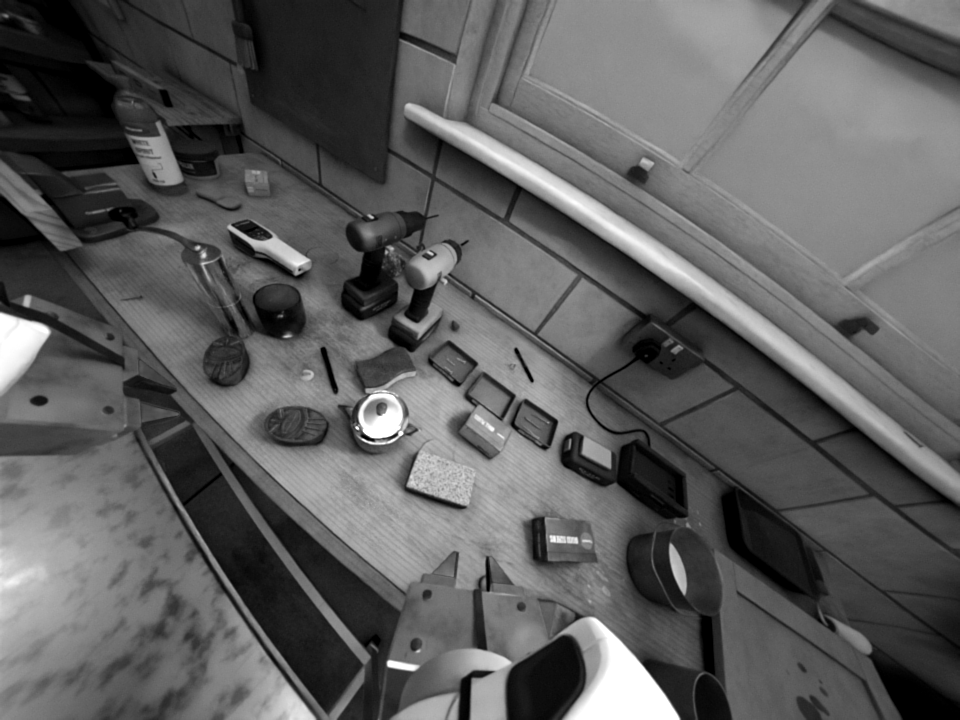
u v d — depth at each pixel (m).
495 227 0.613
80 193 0.409
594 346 0.664
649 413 0.694
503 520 0.432
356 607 0.863
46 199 0.398
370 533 0.358
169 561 0.333
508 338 0.721
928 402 0.440
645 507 0.546
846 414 0.416
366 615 0.859
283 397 0.423
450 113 0.526
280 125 0.752
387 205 0.734
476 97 0.539
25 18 0.860
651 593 0.407
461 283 0.770
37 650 0.250
